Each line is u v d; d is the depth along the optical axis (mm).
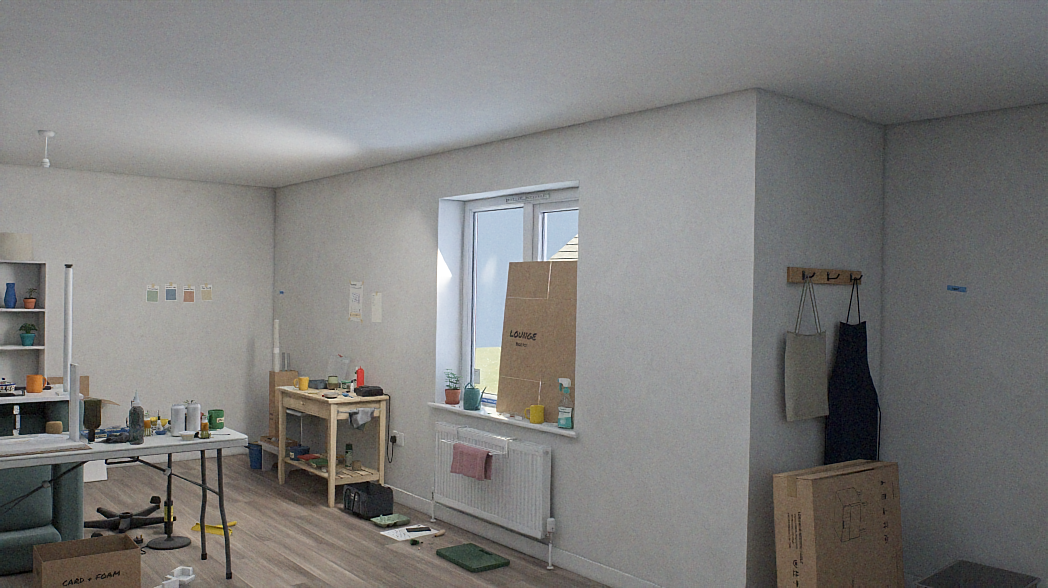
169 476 4789
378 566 4516
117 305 6795
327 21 2846
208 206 7253
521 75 3524
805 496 3406
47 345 6471
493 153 5093
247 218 7475
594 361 4396
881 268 4346
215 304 7306
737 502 3687
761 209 3670
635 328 4174
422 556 4706
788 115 3791
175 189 7073
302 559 4600
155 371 6994
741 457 3674
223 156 5839
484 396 5484
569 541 4528
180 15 2794
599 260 4376
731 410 3719
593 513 4388
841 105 3933
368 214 6282
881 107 3950
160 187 6994
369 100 4040
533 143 4801
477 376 5574
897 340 4288
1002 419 3883
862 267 4224
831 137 4023
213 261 7289
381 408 5940
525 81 3624
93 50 3219
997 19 2657
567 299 4791
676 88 3690
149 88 3842
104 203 6719
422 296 5690
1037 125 3776
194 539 4907
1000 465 3886
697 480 3861
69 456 3687
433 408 5571
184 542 4784
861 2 2549
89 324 6663
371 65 3404
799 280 3834
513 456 4760
